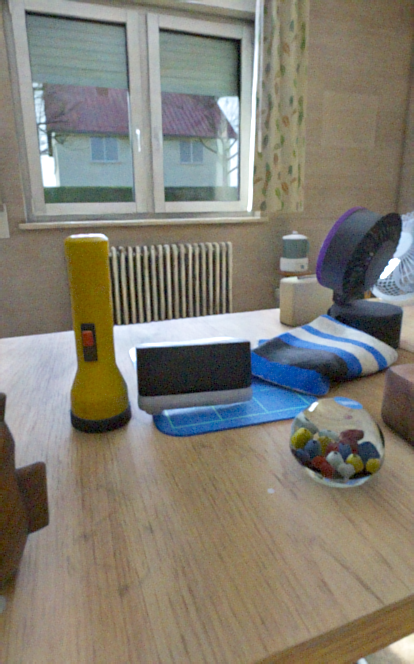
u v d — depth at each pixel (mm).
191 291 2697
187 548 245
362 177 3108
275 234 2972
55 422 399
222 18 2569
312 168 2942
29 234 2409
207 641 191
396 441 354
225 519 268
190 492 295
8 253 2395
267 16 2393
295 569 229
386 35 2881
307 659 194
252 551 242
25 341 659
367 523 262
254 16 2574
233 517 270
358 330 557
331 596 212
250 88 2720
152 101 2530
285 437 365
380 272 596
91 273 349
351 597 211
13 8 2171
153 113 2550
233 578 224
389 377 368
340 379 487
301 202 2823
